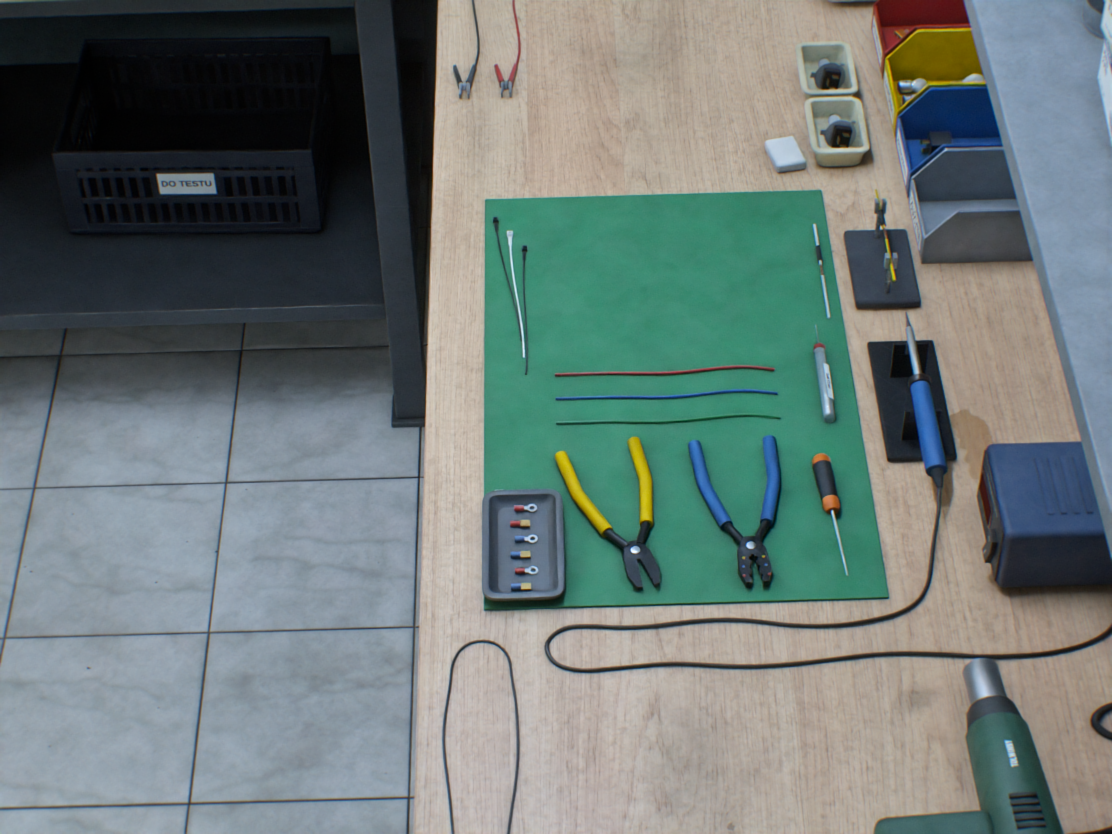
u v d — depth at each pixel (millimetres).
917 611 2049
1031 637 2024
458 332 2329
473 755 1942
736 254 2405
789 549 2102
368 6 2936
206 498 3395
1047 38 1838
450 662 2016
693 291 2364
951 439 2194
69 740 3073
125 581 3278
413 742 3061
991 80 1811
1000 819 1814
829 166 2512
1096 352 1569
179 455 3461
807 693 1984
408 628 3205
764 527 2109
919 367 2201
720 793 1909
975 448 2196
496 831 1885
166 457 3458
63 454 3467
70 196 3407
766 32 2702
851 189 2485
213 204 3418
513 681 1997
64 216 3507
